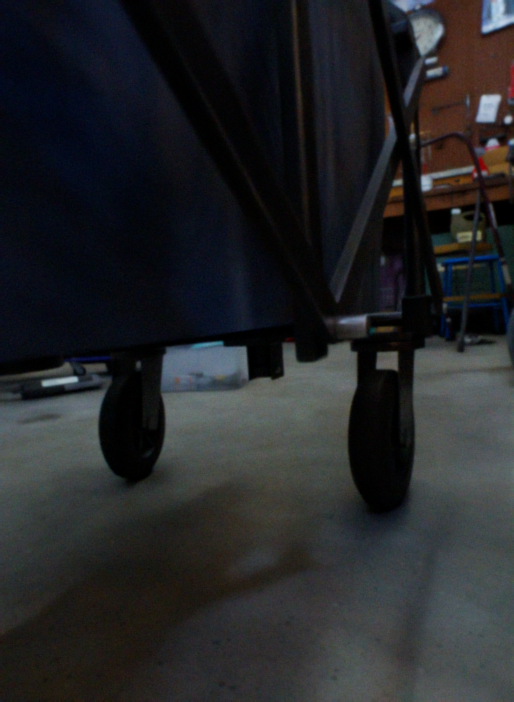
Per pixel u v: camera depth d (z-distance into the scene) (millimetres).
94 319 176
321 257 260
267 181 180
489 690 315
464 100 3690
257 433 1003
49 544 562
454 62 3700
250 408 1271
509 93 3521
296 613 402
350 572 458
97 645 380
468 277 2313
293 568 472
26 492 747
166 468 813
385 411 542
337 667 339
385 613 394
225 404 1354
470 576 438
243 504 637
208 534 558
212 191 244
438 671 330
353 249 289
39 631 403
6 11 141
